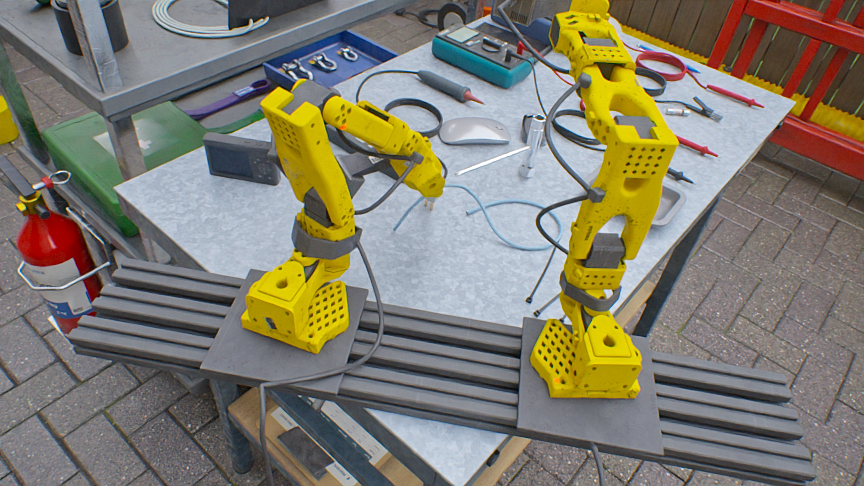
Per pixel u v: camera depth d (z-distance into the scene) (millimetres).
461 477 584
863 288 1966
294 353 626
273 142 581
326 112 516
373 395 609
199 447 1419
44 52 915
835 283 1974
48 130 1245
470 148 970
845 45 2051
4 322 1621
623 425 596
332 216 593
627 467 1464
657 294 1496
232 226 803
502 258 799
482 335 668
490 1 3026
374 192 875
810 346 1776
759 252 2051
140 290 700
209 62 939
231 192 851
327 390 598
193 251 766
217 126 1454
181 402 1496
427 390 620
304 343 621
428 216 847
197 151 910
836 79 2521
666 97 1134
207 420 1468
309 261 623
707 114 1093
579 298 611
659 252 831
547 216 867
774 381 657
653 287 1515
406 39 2959
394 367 651
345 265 671
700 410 622
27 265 1159
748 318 1837
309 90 525
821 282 1972
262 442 578
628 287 780
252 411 1192
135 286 703
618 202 546
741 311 1854
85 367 1544
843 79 2522
